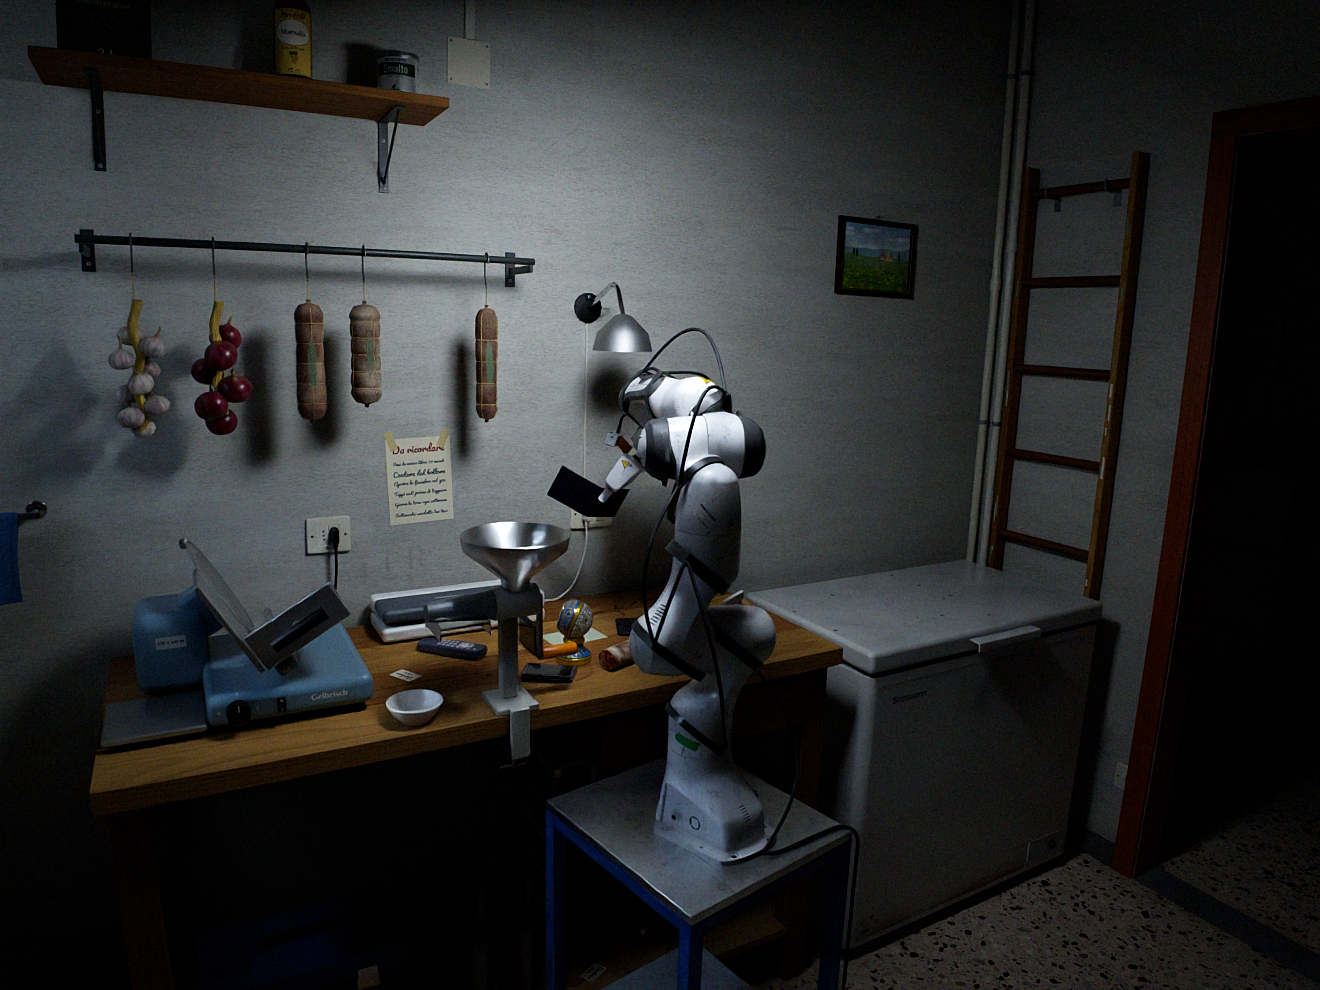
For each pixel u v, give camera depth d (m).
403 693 1.549
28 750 1.691
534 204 2.020
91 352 1.633
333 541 1.894
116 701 1.535
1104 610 2.553
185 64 1.460
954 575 2.652
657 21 2.088
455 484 2.046
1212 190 2.178
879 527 2.758
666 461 1.416
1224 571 3.605
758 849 1.411
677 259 2.232
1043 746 2.402
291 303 1.799
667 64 2.122
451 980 1.860
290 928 1.746
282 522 1.867
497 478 2.095
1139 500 2.435
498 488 2.101
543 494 2.162
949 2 2.531
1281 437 3.592
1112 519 2.513
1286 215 3.505
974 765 2.257
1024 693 2.310
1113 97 2.408
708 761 1.446
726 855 1.394
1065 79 2.535
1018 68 2.675
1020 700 2.307
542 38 1.958
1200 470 2.281
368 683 1.537
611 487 1.894
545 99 1.988
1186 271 2.269
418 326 1.938
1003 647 2.228
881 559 2.788
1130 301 2.387
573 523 2.208
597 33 2.020
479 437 2.055
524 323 2.060
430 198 1.901
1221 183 2.156
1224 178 2.148
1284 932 2.255
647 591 2.309
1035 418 2.724
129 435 1.691
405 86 1.702
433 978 1.863
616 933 2.033
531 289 2.054
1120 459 2.479
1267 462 3.425
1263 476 3.442
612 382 2.202
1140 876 2.516
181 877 1.884
